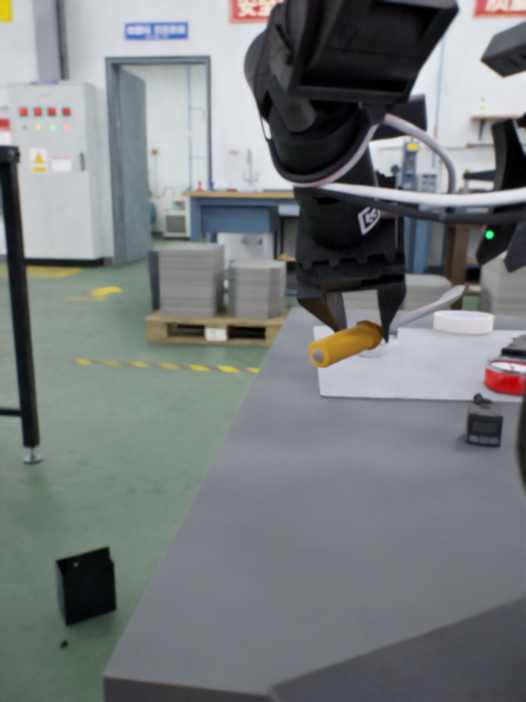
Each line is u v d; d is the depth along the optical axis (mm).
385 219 458
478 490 493
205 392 2680
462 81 5923
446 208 6151
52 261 6681
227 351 3351
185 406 2507
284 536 424
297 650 320
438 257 6355
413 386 741
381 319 492
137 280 5817
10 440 2154
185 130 10327
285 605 354
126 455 2046
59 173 6388
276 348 919
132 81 6905
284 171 404
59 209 6482
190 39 6169
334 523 442
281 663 311
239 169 6414
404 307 3453
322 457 549
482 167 6086
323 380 760
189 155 10351
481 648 271
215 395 2643
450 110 6000
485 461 545
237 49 6131
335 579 378
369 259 452
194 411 2453
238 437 591
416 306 3388
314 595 363
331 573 384
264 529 433
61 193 6437
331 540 420
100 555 1243
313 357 485
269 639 328
